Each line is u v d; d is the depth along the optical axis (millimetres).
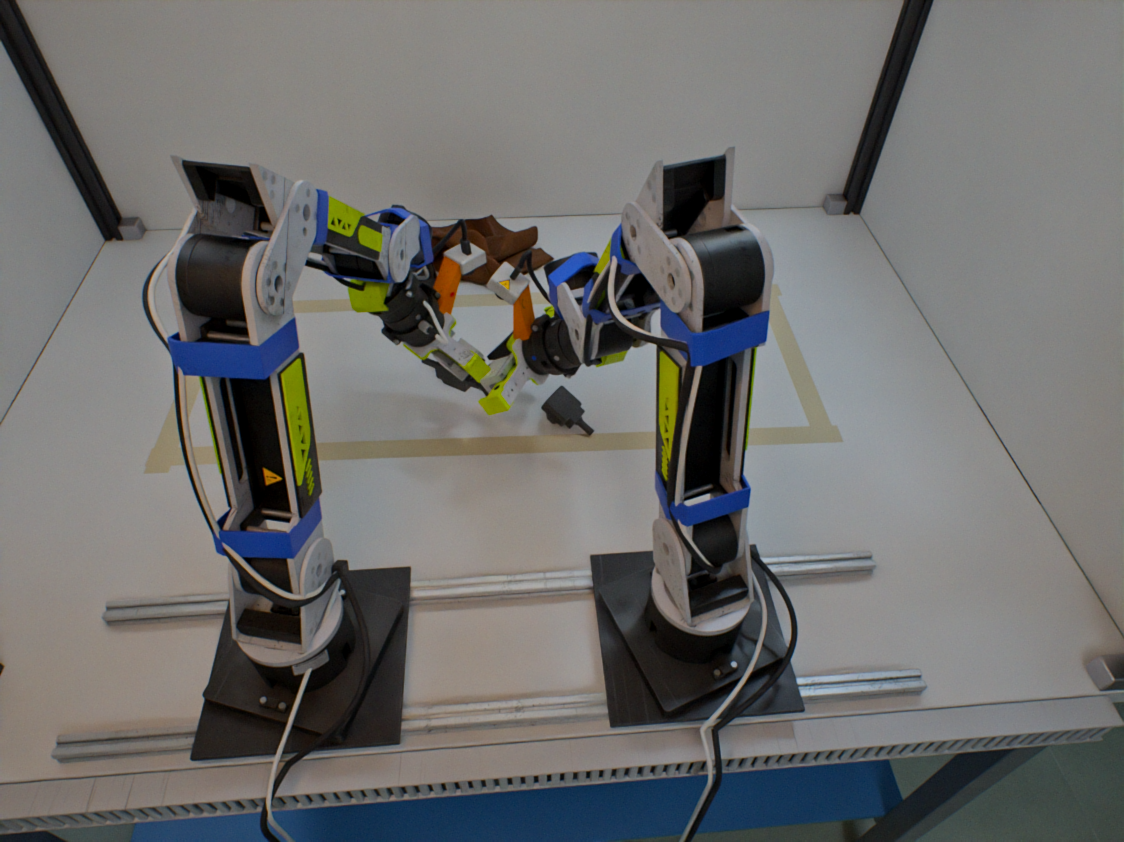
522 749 709
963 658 774
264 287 500
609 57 1125
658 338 523
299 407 574
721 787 1277
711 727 726
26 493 899
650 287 706
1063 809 1477
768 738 719
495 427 981
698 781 1283
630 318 741
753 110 1205
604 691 745
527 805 1254
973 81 995
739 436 609
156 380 1031
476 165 1236
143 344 1080
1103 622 803
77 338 1086
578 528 876
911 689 732
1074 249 833
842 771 1297
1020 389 934
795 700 715
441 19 1066
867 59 1160
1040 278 888
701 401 615
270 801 644
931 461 951
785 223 1313
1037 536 877
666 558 675
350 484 915
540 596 812
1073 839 1441
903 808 1186
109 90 1100
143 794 679
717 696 717
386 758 702
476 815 1243
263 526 661
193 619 787
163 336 527
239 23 1048
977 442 974
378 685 719
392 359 1065
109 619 773
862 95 1202
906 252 1185
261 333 513
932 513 897
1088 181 808
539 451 954
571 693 743
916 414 1006
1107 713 740
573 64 1128
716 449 645
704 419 628
